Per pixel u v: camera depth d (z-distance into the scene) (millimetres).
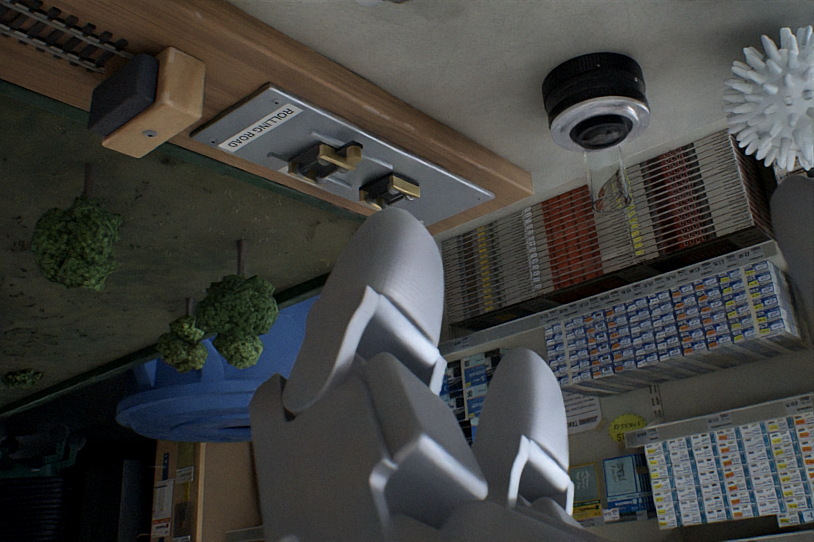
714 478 1692
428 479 109
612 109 399
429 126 440
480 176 487
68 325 709
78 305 662
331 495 103
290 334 1721
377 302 137
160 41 329
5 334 712
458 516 88
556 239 2082
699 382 1981
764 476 1630
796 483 1588
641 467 1898
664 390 2032
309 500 105
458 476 112
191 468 2492
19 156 429
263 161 428
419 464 107
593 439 2112
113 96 326
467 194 500
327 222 564
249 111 380
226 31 329
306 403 121
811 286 127
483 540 83
